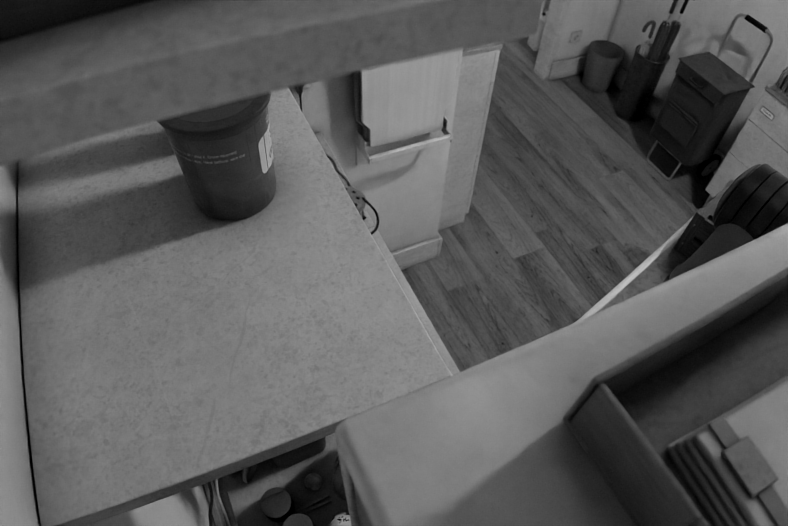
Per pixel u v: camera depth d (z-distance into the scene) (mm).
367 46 179
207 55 157
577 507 238
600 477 247
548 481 246
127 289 478
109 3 165
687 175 3086
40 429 393
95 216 531
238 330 459
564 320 2434
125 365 432
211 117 444
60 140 155
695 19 2876
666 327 301
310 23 165
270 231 528
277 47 165
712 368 280
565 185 2978
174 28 161
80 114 152
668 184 3027
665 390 272
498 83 3555
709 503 231
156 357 439
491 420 264
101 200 545
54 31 160
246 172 491
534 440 258
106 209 537
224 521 1024
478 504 238
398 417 263
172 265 497
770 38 2386
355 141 1874
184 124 438
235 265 501
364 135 1809
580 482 246
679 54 3066
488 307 2463
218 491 1021
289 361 443
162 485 375
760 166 654
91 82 147
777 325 299
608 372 229
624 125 3346
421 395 271
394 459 250
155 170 574
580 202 2902
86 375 424
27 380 417
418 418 263
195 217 535
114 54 151
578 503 239
